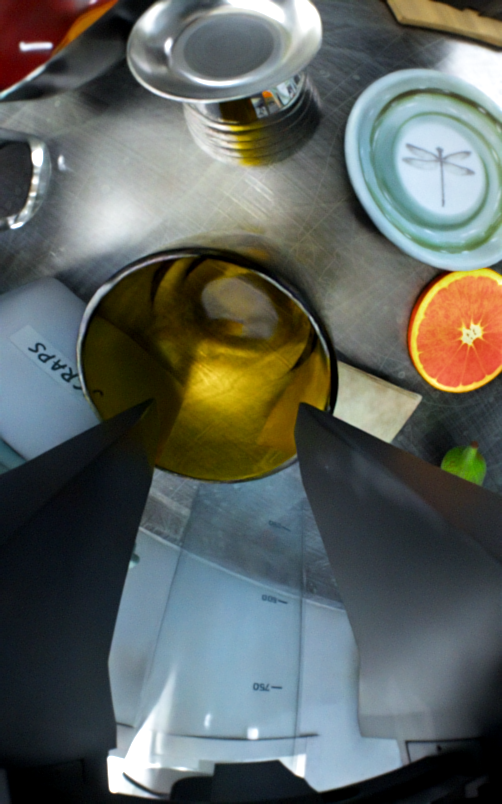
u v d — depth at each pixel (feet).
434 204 0.353
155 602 0.654
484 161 0.290
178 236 0.450
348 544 0.165
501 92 0.212
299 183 0.390
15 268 0.484
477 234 0.355
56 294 0.461
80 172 0.382
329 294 0.486
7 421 0.283
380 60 0.243
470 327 0.461
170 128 0.345
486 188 0.315
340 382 0.529
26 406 0.314
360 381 0.536
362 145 0.304
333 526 0.184
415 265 0.438
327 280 0.473
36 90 0.168
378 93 0.242
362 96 0.247
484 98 0.199
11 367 0.322
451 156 0.302
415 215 0.366
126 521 0.168
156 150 0.367
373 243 0.429
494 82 0.204
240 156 0.341
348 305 0.492
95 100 0.302
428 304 0.451
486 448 0.637
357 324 0.509
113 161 0.375
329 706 0.675
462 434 0.619
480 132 0.259
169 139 0.357
